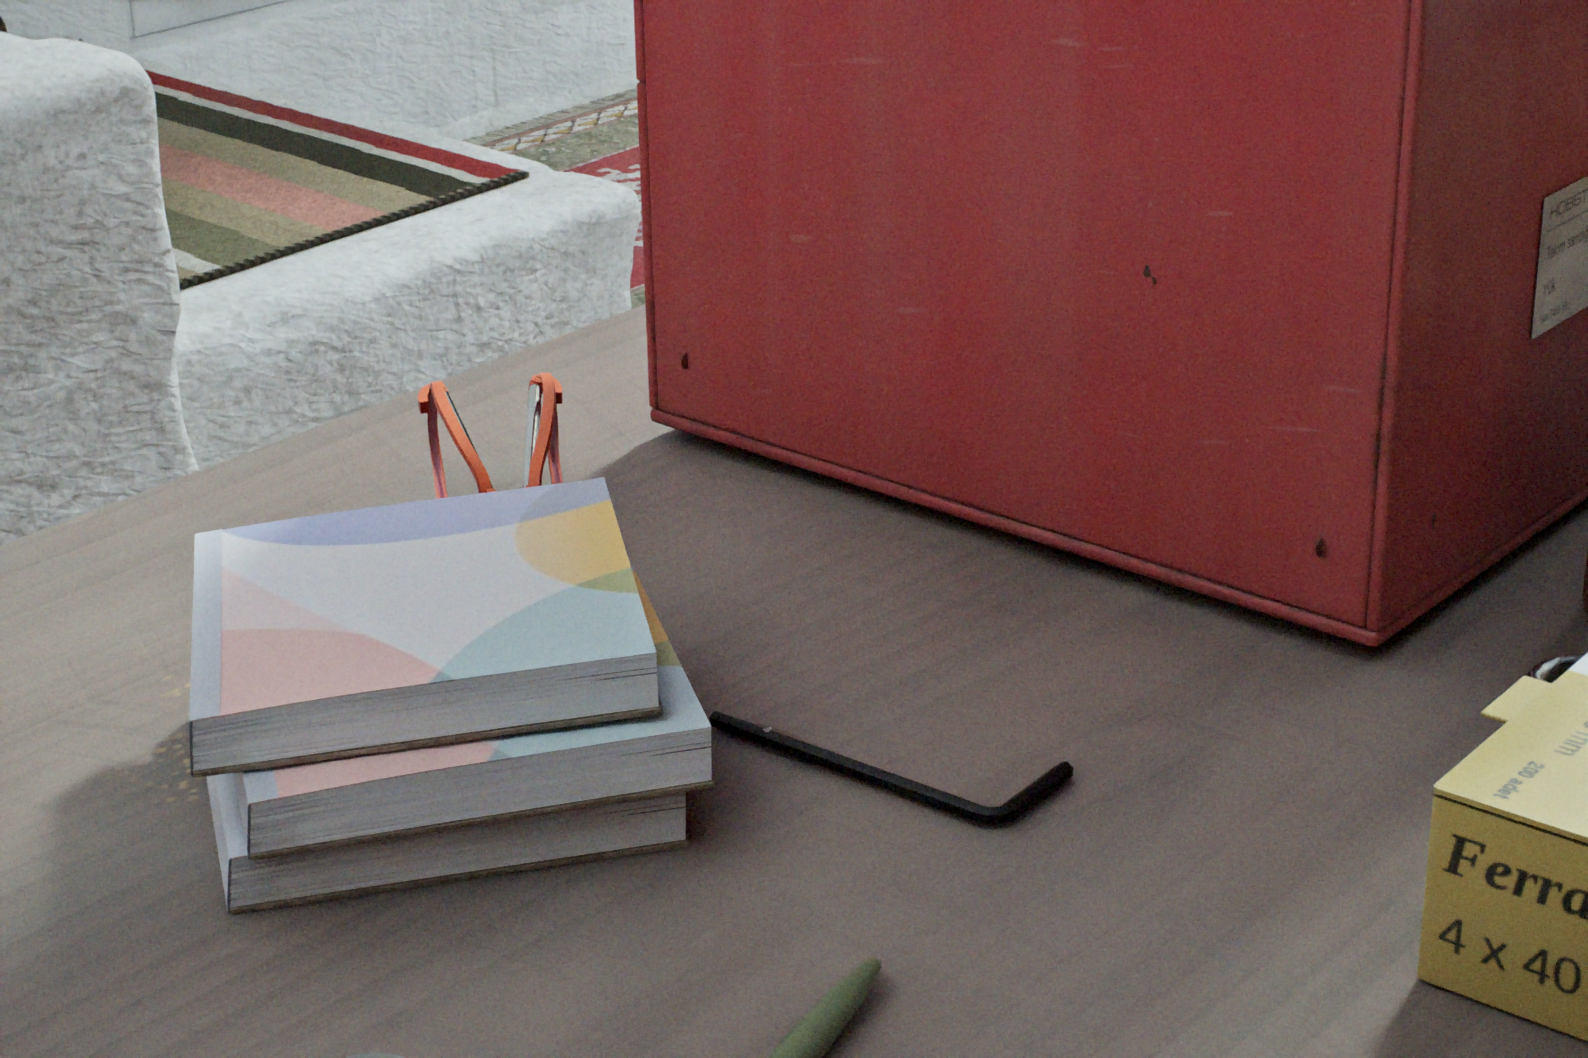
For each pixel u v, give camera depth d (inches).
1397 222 27.03
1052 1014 23.27
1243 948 24.13
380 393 84.79
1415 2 26.13
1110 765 27.13
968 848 25.74
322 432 35.30
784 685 28.78
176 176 93.06
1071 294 29.91
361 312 83.64
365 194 90.91
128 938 24.55
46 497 72.54
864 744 27.60
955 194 30.50
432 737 25.02
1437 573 29.51
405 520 27.94
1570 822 22.27
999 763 27.20
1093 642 29.56
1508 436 30.03
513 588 26.41
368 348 83.91
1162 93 28.31
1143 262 29.15
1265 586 29.48
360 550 27.37
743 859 25.63
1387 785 26.68
